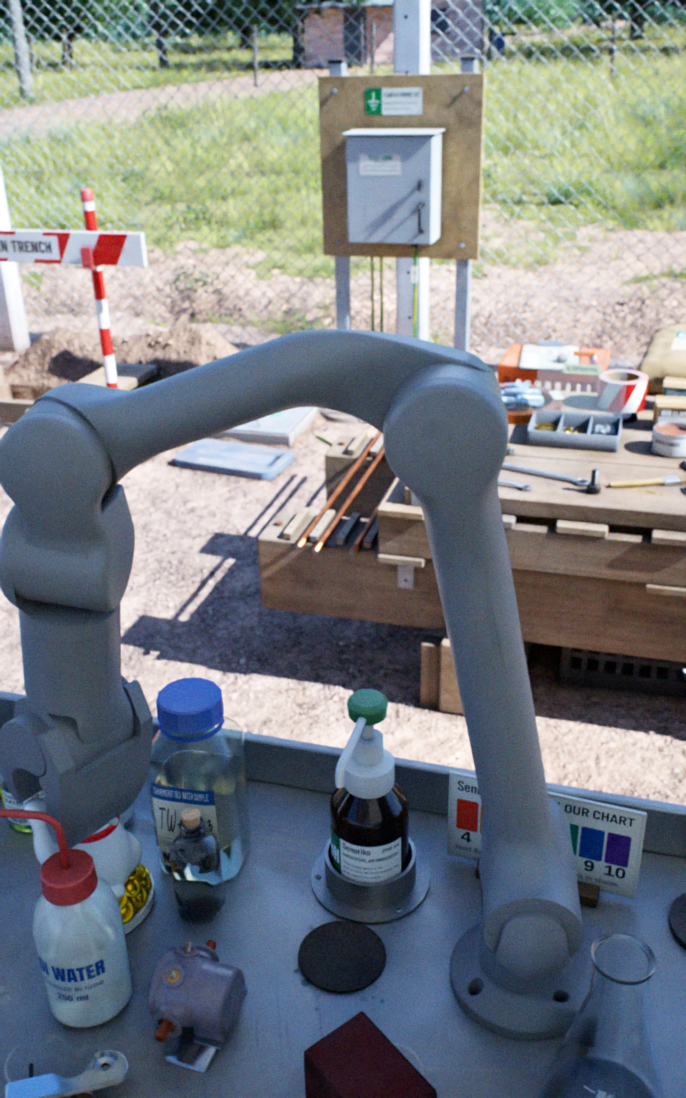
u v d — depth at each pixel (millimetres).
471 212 3648
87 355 4600
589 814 815
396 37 3995
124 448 595
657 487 2120
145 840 923
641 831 804
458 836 874
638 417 2487
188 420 582
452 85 3484
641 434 2387
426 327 4544
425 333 4537
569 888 691
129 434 590
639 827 803
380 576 2301
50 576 625
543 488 2134
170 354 4488
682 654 2166
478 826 861
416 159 3482
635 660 2375
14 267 5034
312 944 810
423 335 4501
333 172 3729
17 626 2769
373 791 805
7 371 4757
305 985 779
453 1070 712
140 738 745
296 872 883
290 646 2637
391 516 2163
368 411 592
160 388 587
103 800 744
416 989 773
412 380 566
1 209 4885
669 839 877
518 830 685
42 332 5189
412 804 945
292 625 2728
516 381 4477
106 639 671
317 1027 746
